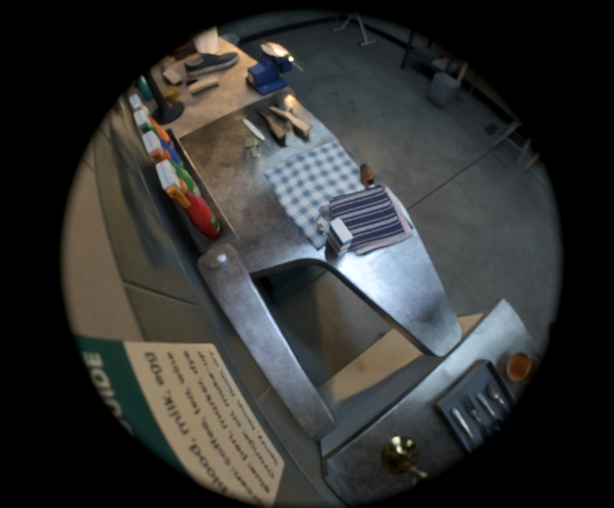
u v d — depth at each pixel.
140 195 0.436
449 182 1.764
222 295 0.390
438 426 0.437
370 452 0.423
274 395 0.473
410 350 0.726
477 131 2.007
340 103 2.085
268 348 0.361
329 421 0.324
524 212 1.683
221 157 0.661
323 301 1.428
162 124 0.775
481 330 0.509
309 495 0.269
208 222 0.494
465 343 0.499
